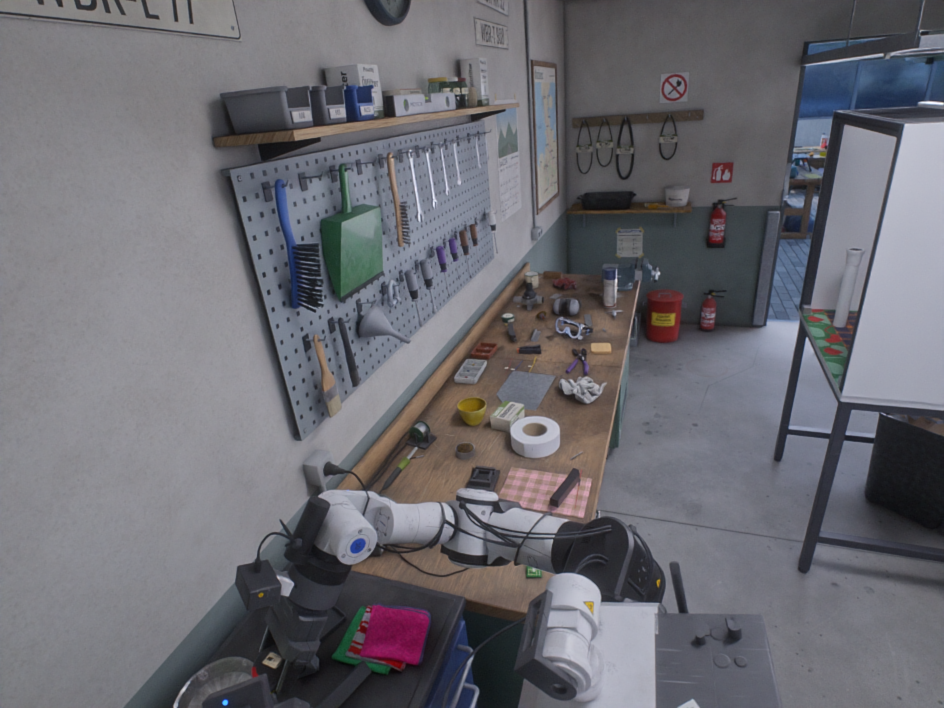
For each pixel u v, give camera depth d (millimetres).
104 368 842
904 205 1553
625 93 4037
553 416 1855
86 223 799
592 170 4355
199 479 1038
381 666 1004
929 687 1764
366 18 1478
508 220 2929
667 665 603
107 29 805
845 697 1764
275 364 1225
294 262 1170
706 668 587
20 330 724
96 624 853
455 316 2275
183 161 954
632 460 3013
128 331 877
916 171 1508
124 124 844
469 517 870
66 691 811
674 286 4547
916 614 2011
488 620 1239
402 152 1659
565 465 1605
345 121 1153
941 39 1797
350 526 779
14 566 733
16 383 723
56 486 782
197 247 997
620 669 615
